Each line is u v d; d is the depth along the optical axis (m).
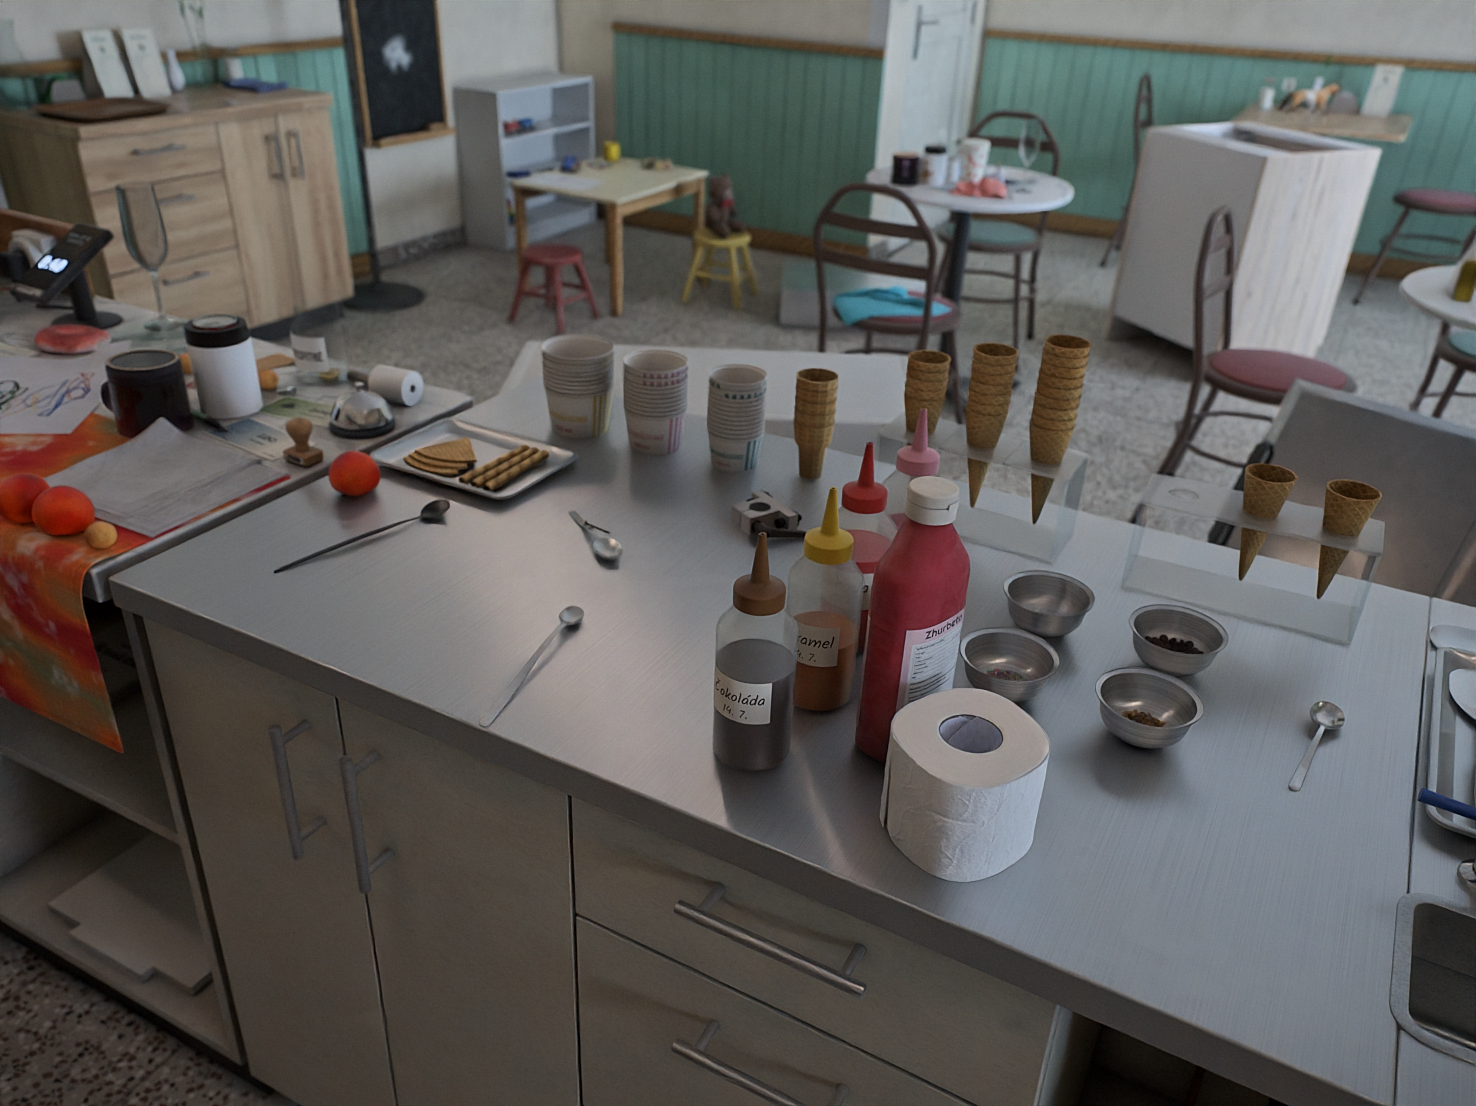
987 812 0.855
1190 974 0.819
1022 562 1.324
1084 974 0.815
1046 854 0.916
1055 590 1.223
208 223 4.046
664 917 1.051
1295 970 0.827
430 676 1.092
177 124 3.828
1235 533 2.767
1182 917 0.865
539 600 1.216
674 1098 1.159
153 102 3.878
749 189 5.860
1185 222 4.420
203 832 1.411
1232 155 4.177
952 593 0.940
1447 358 3.424
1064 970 0.818
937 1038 0.943
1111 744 1.040
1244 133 4.666
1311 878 0.906
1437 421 2.580
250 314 4.293
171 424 1.513
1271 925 0.862
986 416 1.309
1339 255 4.382
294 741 1.230
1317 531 2.660
